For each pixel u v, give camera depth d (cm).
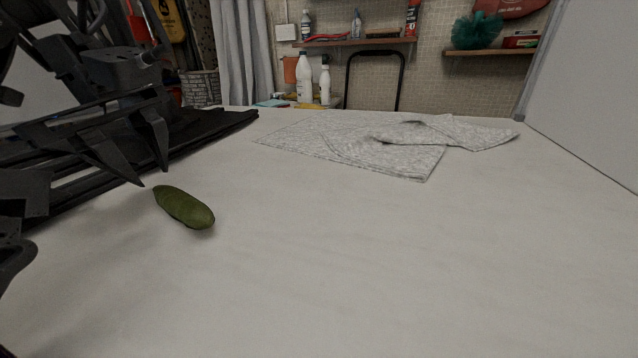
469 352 16.8
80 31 23.2
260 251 26.1
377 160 44.1
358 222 29.8
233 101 165.1
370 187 37.2
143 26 198.2
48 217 32.7
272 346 17.6
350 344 17.5
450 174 39.9
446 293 20.9
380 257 24.7
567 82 49.3
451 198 33.7
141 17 195.9
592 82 42.9
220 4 140.5
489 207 31.5
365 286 21.8
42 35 127.8
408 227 28.6
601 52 41.9
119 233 29.7
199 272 23.9
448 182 37.6
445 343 17.4
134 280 23.3
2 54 16.4
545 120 54.8
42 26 127.3
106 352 17.7
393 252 25.2
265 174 42.5
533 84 61.1
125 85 20.8
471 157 45.5
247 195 36.5
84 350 17.9
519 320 18.6
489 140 50.6
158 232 29.6
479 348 17.0
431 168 39.6
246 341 18.0
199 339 18.3
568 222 28.3
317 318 19.3
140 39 196.5
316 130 63.3
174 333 18.7
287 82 138.6
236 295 21.5
